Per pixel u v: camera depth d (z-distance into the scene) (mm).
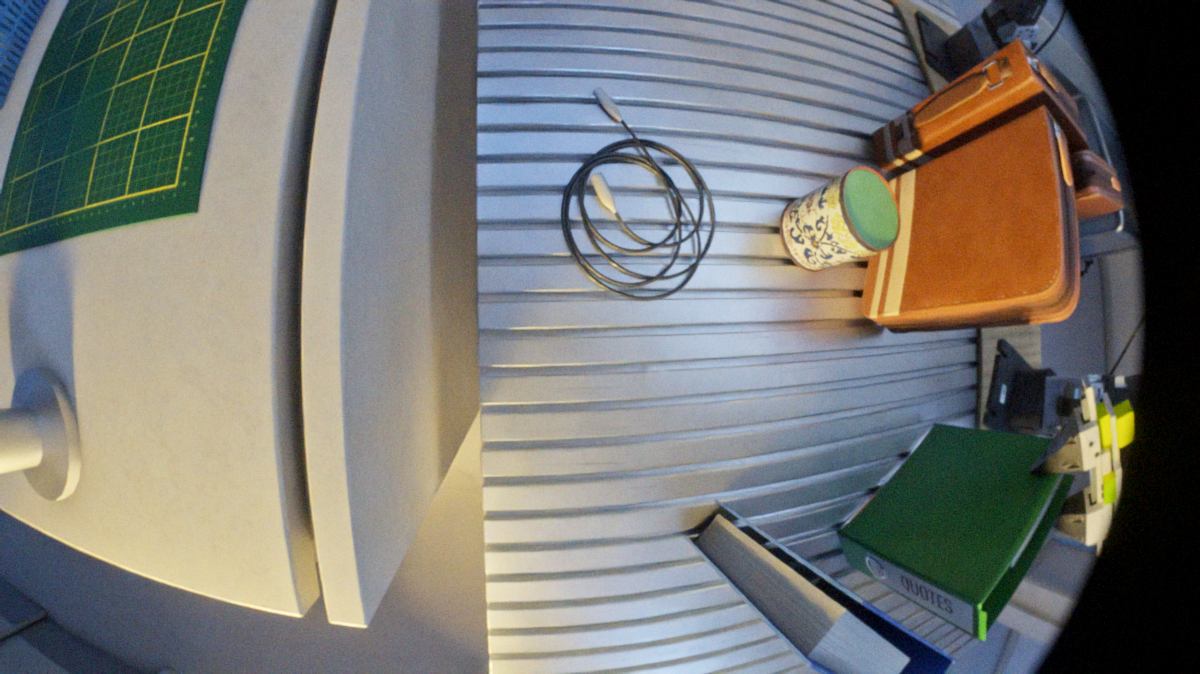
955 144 297
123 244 216
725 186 401
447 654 1180
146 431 207
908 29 419
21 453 164
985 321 234
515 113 405
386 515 264
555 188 406
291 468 219
